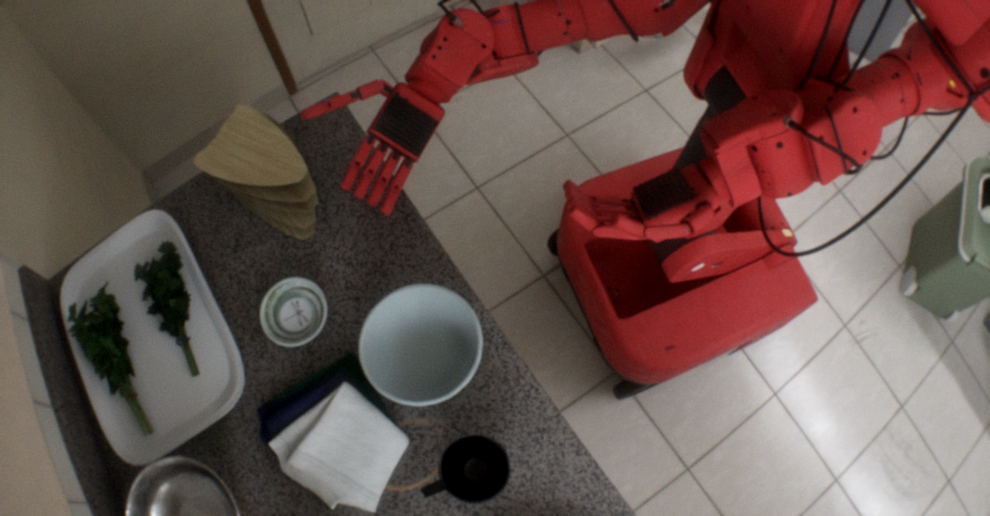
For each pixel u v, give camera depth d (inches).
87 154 53.84
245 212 33.80
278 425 28.18
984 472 57.43
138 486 24.97
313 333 29.98
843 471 59.59
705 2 30.12
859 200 74.05
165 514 26.03
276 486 27.57
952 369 63.75
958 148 78.07
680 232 22.18
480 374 30.04
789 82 25.98
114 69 58.01
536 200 74.11
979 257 52.75
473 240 72.04
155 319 30.96
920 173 75.98
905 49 22.67
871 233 72.01
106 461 27.57
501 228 72.64
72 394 28.10
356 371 29.58
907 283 66.60
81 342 30.07
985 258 52.47
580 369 65.72
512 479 27.89
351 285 31.98
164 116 68.87
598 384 65.01
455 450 27.11
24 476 6.96
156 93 65.15
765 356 65.77
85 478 24.59
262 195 31.95
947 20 15.08
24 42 45.49
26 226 33.35
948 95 22.55
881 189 74.79
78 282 31.62
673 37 85.12
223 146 33.71
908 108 22.89
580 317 68.14
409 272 32.26
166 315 30.65
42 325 28.54
